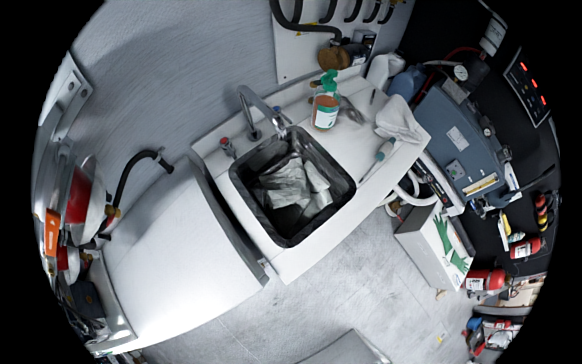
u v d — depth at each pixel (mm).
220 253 304
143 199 338
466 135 370
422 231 842
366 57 378
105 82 94
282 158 569
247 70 319
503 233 359
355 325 921
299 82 451
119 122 173
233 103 376
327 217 381
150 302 239
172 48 160
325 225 376
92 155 108
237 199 396
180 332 222
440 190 590
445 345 637
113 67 89
